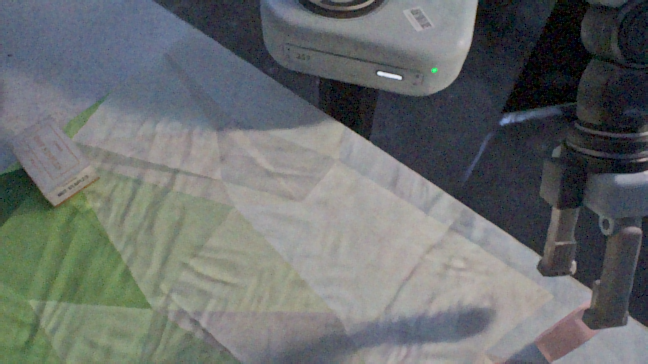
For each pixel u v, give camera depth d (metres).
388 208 0.565
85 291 0.508
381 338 0.490
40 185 0.536
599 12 0.352
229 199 0.567
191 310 0.500
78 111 0.629
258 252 0.534
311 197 0.570
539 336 0.464
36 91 0.645
